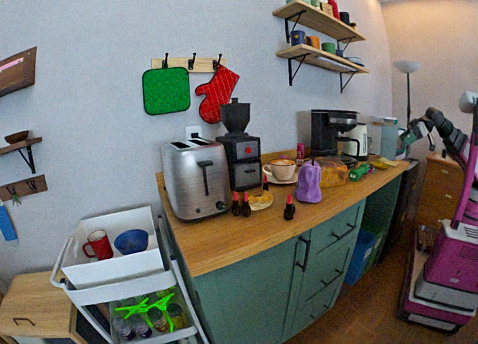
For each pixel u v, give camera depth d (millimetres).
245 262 449
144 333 513
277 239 445
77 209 622
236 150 635
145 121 706
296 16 841
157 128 739
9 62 285
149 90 649
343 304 1011
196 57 722
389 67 1655
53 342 272
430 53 1171
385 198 1151
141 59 626
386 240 1205
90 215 658
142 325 509
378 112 1631
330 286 785
